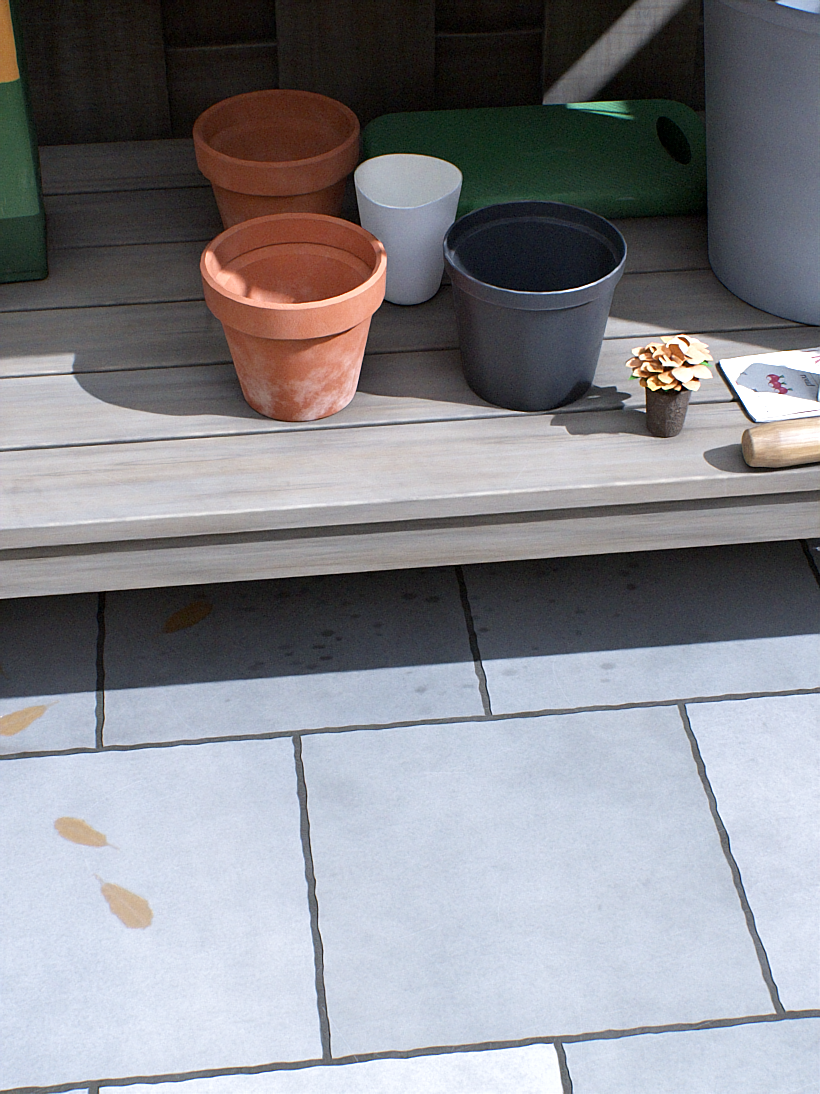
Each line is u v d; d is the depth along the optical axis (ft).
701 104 5.785
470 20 5.581
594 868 4.400
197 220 5.167
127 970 4.171
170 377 4.576
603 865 4.407
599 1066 3.978
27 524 4.135
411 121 5.421
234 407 4.479
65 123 5.525
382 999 4.111
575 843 4.459
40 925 4.269
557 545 4.378
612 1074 3.962
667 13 5.527
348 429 4.410
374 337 4.714
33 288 4.893
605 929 4.260
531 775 4.630
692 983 4.144
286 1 5.368
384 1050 4.009
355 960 4.193
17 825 4.503
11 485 4.244
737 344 4.690
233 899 4.327
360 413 4.460
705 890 4.348
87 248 5.052
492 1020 4.068
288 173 4.662
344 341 4.288
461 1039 4.030
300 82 5.529
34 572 4.248
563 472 4.282
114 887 4.352
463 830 4.491
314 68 5.507
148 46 5.405
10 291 4.881
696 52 5.673
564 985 4.140
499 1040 4.028
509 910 4.303
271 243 4.479
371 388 4.540
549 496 4.249
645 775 4.630
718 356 4.648
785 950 4.215
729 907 4.310
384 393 4.524
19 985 4.140
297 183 4.686
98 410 4.469
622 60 5.605
